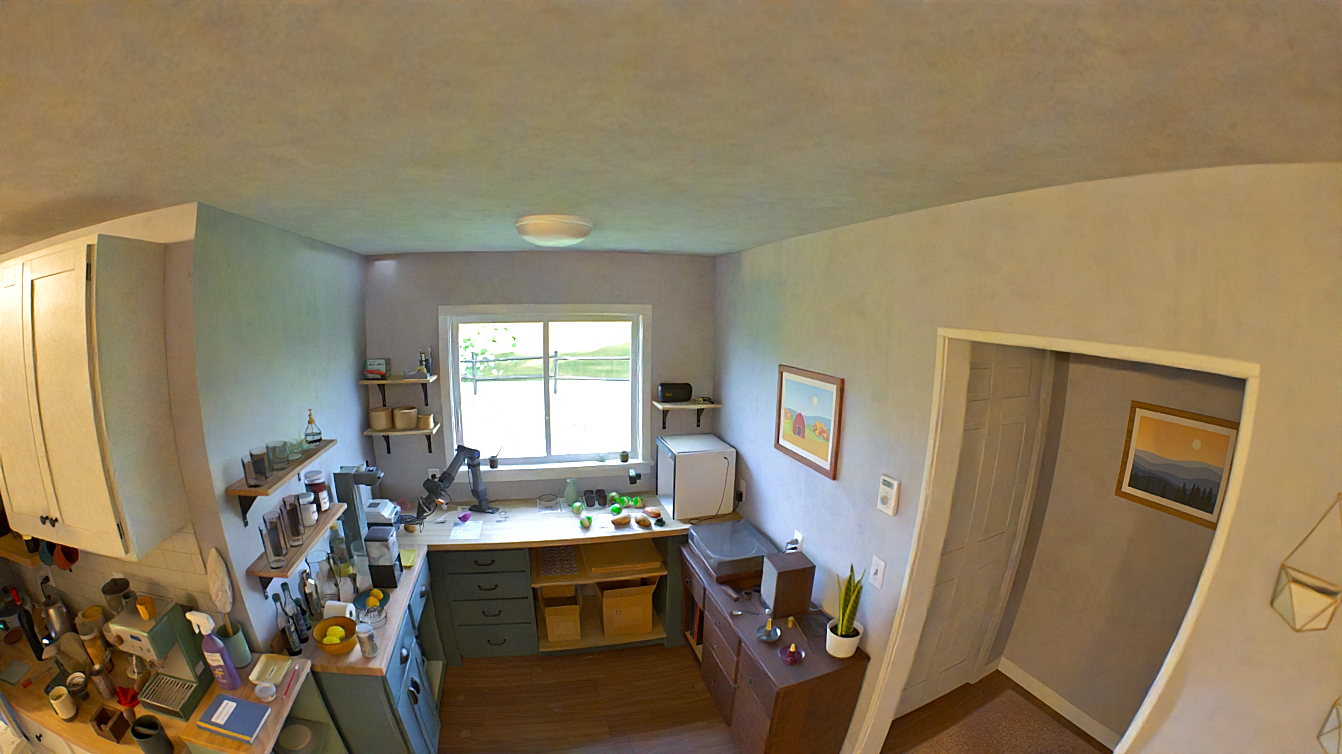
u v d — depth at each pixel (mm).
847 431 1829
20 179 309
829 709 1576
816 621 1823
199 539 1015
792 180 1206
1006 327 1091
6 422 479
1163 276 635
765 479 2524
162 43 274
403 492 2776
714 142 946
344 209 1347
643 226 2015
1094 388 1808
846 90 643
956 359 1333
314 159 839
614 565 2697
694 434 3260
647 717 2164
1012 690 1976
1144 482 1488
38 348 530
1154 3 217
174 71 340
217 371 1089
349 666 1251
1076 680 1648
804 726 1555
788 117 782
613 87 684
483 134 859
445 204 1451
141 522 755
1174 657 510
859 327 1741
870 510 1675
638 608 2746
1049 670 1841
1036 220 958
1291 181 294
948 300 1298
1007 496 1938
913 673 1950
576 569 2685
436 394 2766
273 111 566
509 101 713
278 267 1478
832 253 1885
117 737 488
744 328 2750
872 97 653
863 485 1723
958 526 1848
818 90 657
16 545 555
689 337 3158
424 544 2222
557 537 2480
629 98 729
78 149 369
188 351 959
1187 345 590
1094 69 385
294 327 1650
